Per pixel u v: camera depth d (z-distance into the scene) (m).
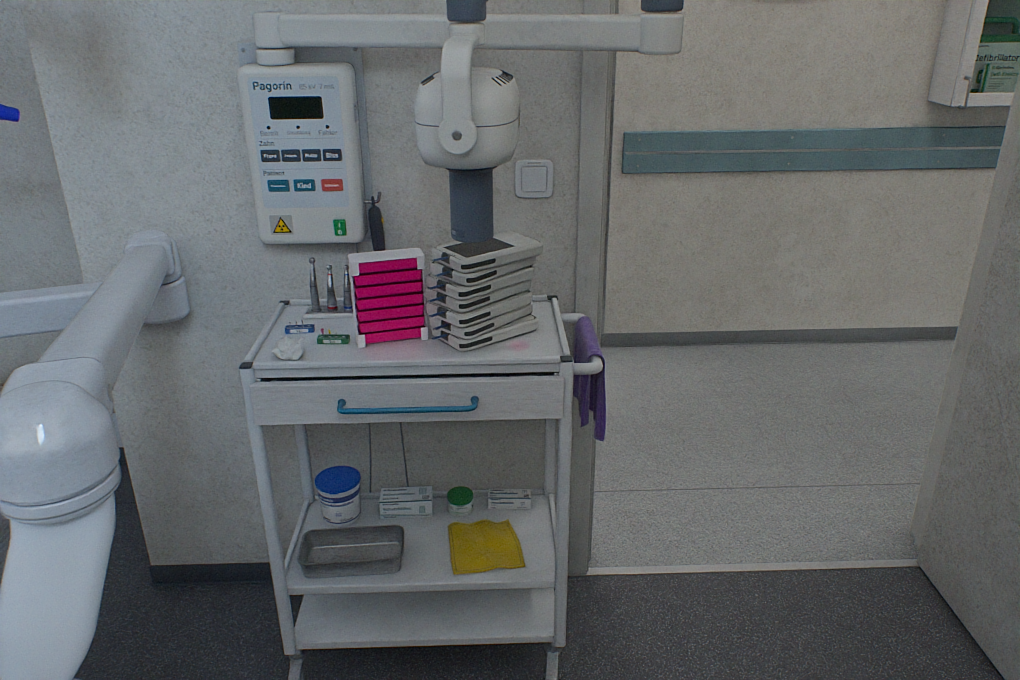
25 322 1.599
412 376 1.612
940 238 3.283
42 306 1.598
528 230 1.746
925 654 1.862
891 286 3.363
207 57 1.584
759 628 1.941
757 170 3.129
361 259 1.467
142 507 2.007
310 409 1.462
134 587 2.092
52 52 1.572
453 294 1.452
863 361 3.277
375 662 1.855
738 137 3.075
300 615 1.786
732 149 3.093
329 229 1.632
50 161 2.406
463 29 1.121
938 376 3.149
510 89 1.129
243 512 2.022
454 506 1.852
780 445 2.696
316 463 1.970
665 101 3.030
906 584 2.076
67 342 0.906
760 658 1.855
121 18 1.551
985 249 1.893
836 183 3.177
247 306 1.798
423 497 1.856
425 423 1.934
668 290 3.341
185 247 1.739
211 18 1.555
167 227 1.720
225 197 1.697
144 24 1.556
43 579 0.729
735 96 3.030
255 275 1.770
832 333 3.439
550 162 1.677
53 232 2.494
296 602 2.036
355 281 1.476
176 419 1.909
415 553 1.744
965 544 1.920
